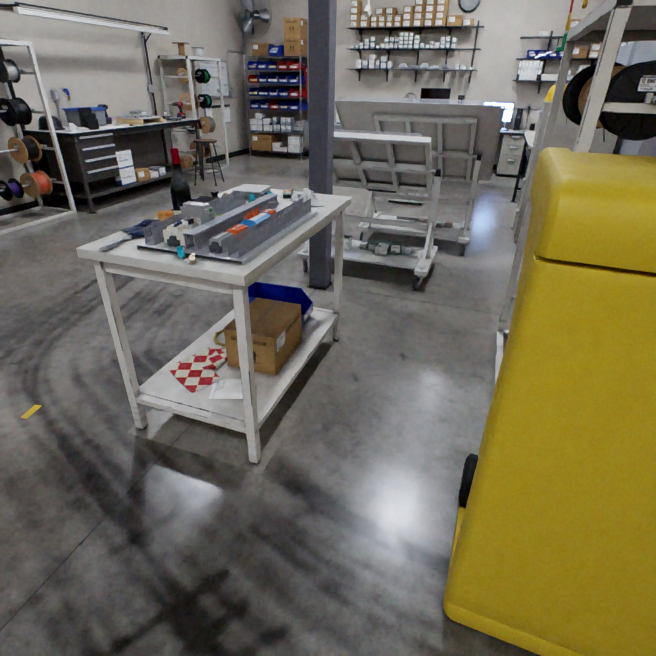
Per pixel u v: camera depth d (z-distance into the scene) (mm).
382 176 3684
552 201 763
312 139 2963
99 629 1311
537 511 1042
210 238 1540
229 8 8287
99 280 1680
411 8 7469
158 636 1298
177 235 1578
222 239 1534
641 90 1293
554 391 894
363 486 1791
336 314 2679
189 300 3262
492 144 3896
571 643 1193
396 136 3079
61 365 2502
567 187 755
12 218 5042
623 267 750
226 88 8631
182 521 1635
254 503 1710
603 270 770
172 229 1573
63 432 2032
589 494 969
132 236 1714
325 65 2725
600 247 750
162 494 1740
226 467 1866
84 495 1729
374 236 4690
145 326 2910
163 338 2780
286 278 3656
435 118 3699
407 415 2178
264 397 1967
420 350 2709
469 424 2128
